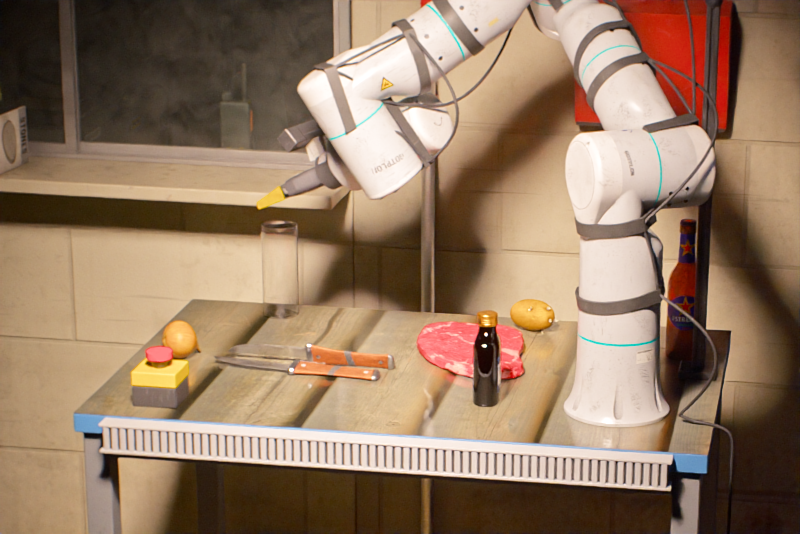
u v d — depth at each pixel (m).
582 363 3.212
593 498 4.100
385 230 3.989
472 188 3.943
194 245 4.046
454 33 3.279
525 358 3.495
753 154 3.856
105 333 4.125
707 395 3.340
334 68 3.233
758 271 3.921
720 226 3.904
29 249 4.092
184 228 4.039
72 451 4.211
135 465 4.202
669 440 3.144
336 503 4.172
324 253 4.018
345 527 4.185
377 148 3.276
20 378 4.177
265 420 3.186
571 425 3.196
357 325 3.645
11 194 4.062
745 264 3.920
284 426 3.163
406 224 3.980
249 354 3.482
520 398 3.307
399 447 3.115
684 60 3.750
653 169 3.105
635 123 3.187
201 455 3.164
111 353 4.136
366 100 3.265
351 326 3.639
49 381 4.171
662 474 3.076
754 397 3.996
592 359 3.192
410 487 4.141
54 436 4.206
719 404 3.375
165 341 3.434
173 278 4.072
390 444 3.114
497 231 3.962
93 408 3.219
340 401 3.274
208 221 4.028
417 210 3.969
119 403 3.243
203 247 4.045
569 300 3.985
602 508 4.104
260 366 3.399
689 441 3.142
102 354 4.139
